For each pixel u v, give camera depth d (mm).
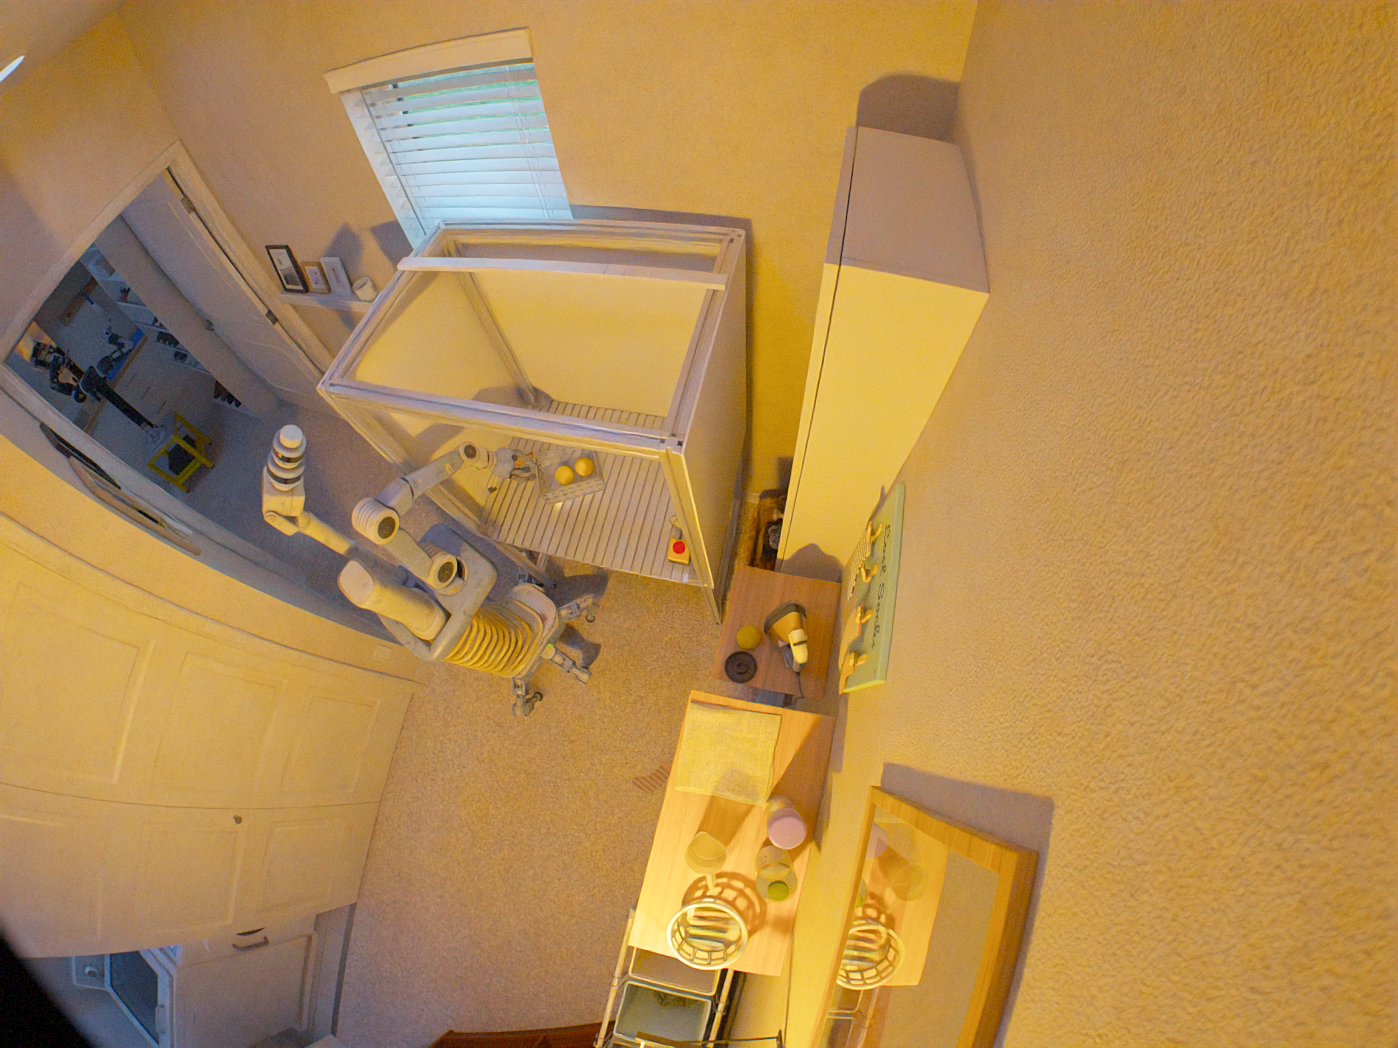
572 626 2191
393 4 775
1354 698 72
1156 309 234
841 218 632
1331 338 110
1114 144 280
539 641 1880
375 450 2684
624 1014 884
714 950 687
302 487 909
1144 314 246
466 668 2039
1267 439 142
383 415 1142
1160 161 226
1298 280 127
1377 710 62
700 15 795
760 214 1178
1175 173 212
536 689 2015
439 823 1605
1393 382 81
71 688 412
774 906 749
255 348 2243
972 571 466
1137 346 252
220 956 559
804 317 1440
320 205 1357
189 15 668
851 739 793
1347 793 59
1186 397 201
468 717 1910
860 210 639
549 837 1639
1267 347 146
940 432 696
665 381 1723
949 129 872
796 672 1258
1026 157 460
